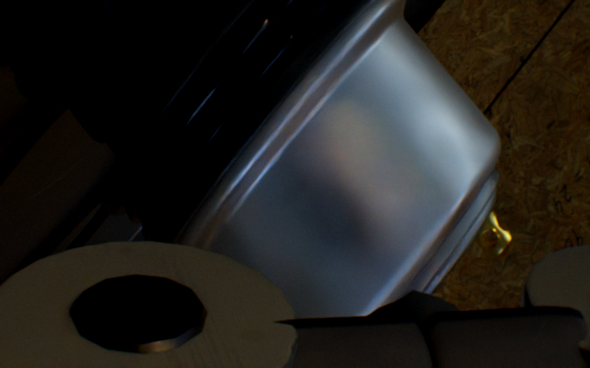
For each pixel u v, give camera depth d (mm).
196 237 234
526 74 787
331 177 224
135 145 227
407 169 226
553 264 86
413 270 224
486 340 73
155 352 68
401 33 243
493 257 249
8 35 246
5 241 435
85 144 439
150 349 68
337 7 233
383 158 225
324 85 224
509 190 774
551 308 77
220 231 234
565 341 74
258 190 227
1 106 311
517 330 74
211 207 228
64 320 70
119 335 68
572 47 793
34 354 66
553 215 774
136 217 251
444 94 240
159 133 232
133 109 237
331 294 227
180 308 72
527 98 784
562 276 84
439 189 226
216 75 221
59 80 252
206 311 73
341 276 225
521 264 767
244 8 219
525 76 786
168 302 73
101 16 236
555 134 783
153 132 228
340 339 72
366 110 227
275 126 221
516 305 763
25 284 74
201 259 80
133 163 233
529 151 779
